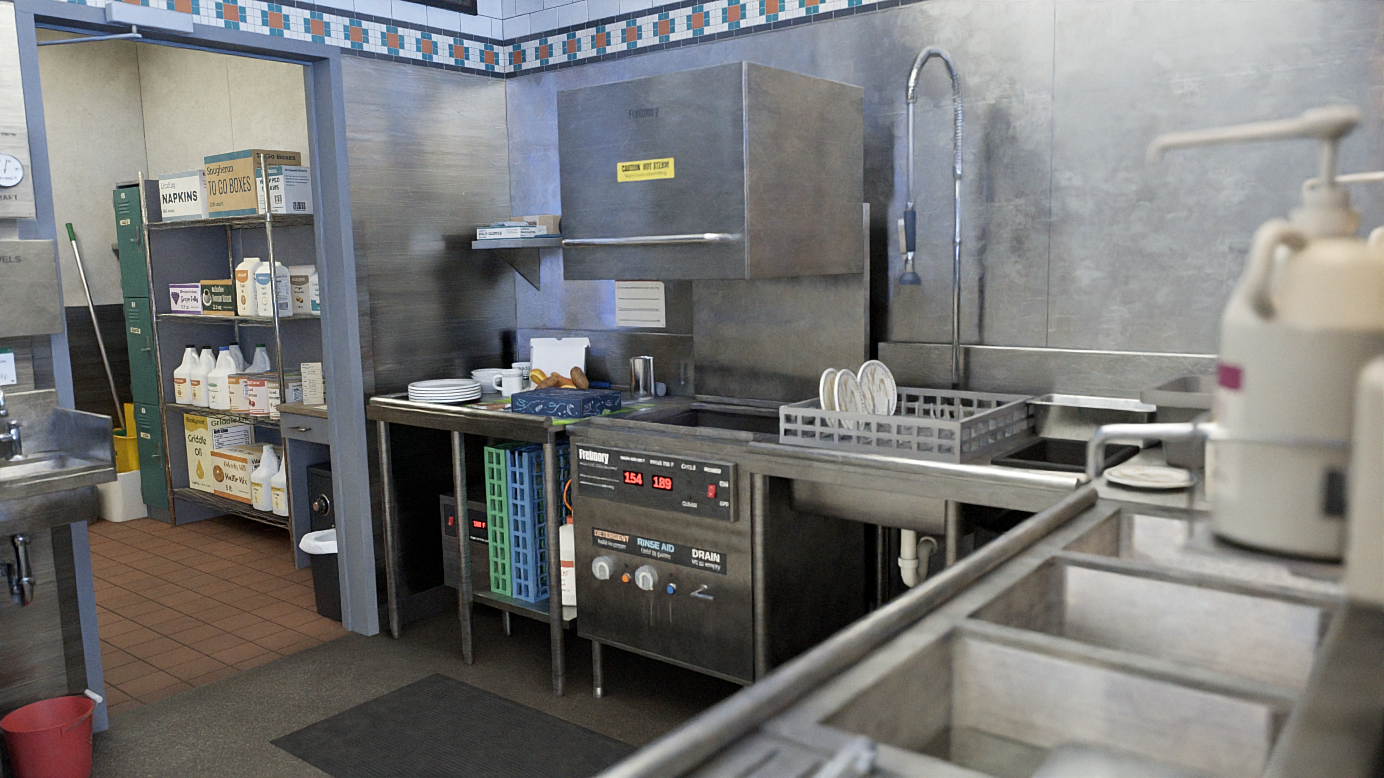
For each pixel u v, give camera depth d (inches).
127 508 216.91
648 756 38.23
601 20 146.32
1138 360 104.42
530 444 135.17
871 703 47.00
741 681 108.74
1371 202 92.21
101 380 232.97
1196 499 79.02
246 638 147.40
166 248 207.21
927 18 116.08
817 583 117.01
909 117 102.37
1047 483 82.96
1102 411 100.52
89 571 116.75
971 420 94.99
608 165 111.72
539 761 109.01
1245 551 33.68
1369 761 20.42
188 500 214.14
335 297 141.93
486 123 157.81
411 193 147.86
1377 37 90.50
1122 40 103.56
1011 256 113.34
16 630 111.45
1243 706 45.44
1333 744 21.10
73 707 110.84
